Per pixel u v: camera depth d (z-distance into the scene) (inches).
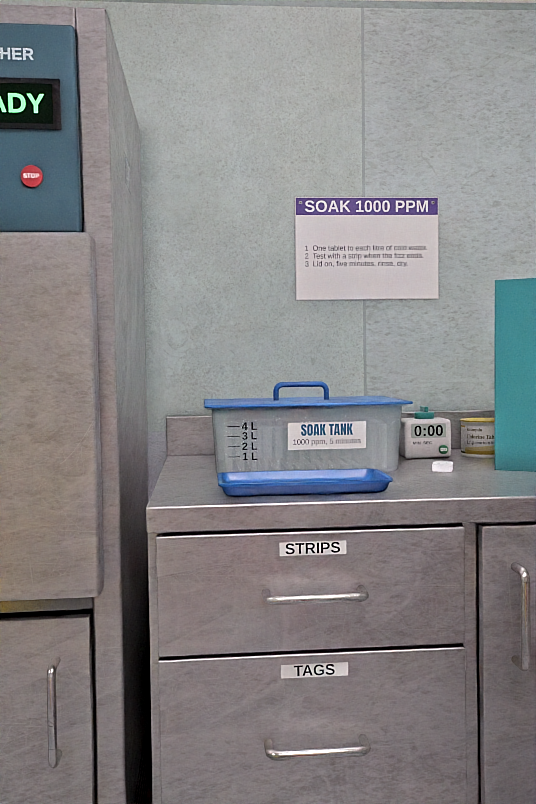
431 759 43.38
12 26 41.28
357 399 55.59
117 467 43.53
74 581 41.64
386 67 64.86
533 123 66.10
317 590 42.41
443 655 43.16
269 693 42.45
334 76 64.54
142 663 56.59
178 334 64.47
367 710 42.95
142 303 62.50
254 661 42.30
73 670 43.13
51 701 41.47
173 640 41.88
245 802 42.62
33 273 40.53
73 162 41.85
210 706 42.22
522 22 65.62
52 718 41.52
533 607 43.46
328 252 65.07
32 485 41.16
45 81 41.43
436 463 53.66
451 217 65.90
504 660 43.46
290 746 42.69
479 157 65.86
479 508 42.90
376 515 42.44
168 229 64.00
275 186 64.56
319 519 42.19
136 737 51.31
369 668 42.85
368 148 65.05
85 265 40.72
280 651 42.97
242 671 42.27
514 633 43.44
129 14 62.97
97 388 41.96
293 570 42.24
